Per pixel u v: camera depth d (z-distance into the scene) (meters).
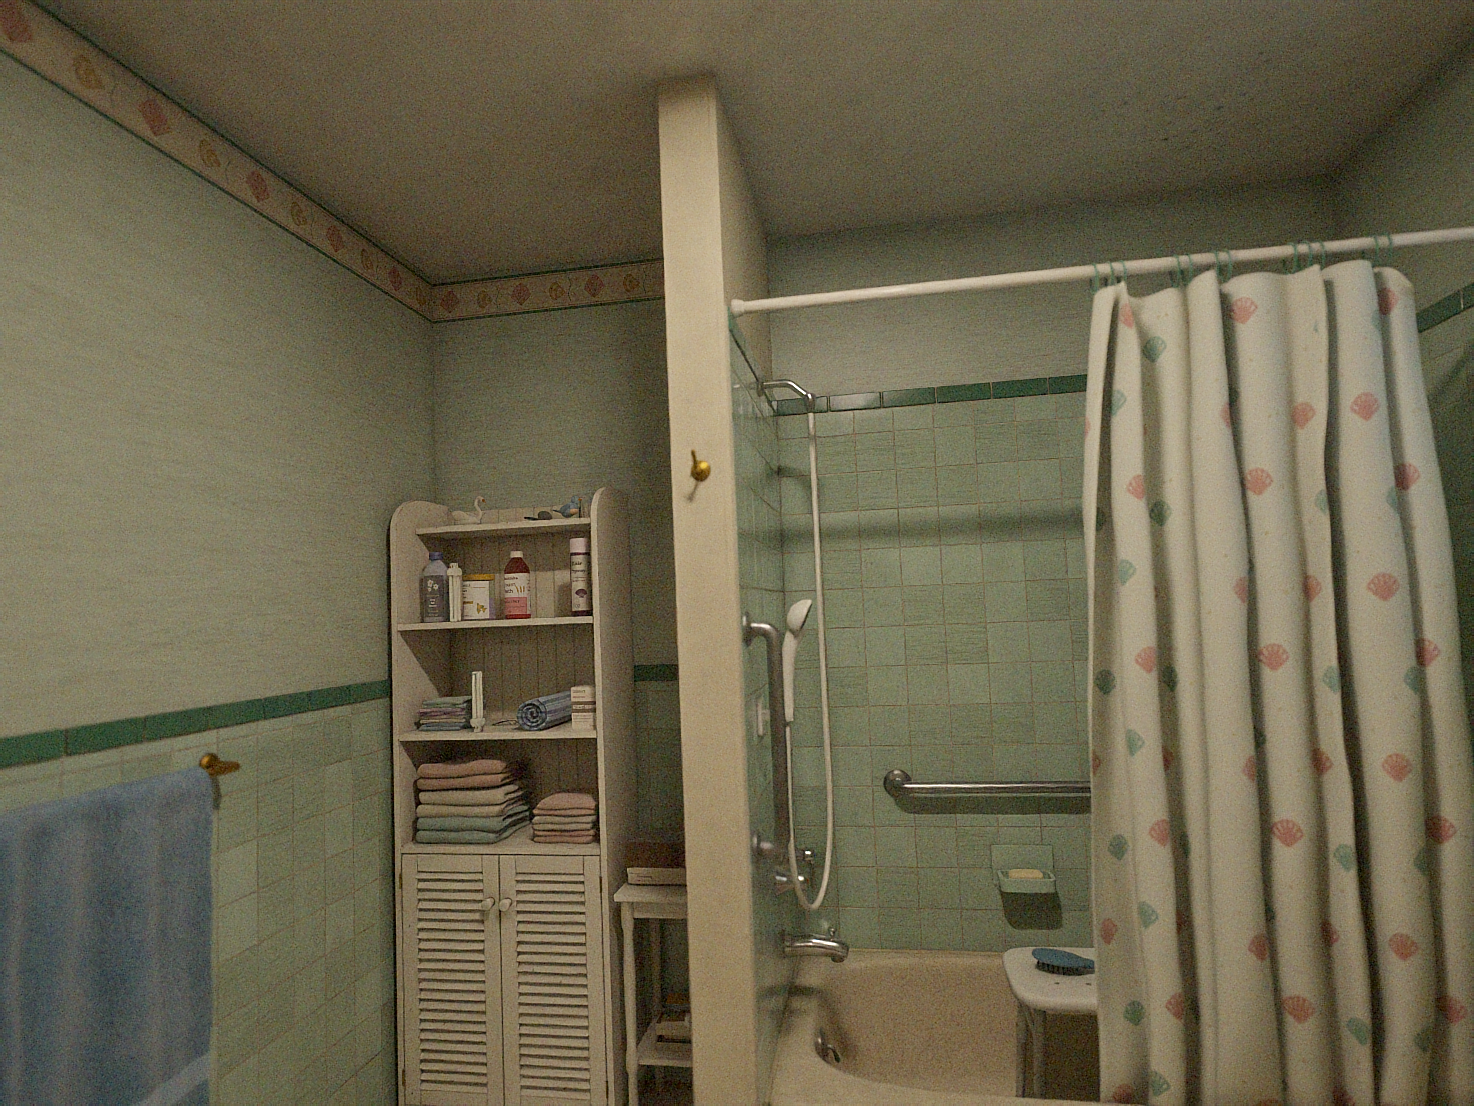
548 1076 2.176
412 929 2.253
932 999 2.227
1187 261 1.589
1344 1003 1.542
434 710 2.328
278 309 1.978
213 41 1.572
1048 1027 2.174
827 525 2.418
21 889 1.229
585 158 2.025
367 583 2.267
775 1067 1.747
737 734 1.634
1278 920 1.539
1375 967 1.546
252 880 1.796
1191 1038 1.636
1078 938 2.240
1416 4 1.605
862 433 2.417
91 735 1.445
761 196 2.246
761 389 2.089
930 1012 2.221
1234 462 1.532
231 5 1.483
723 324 1.685
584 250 2.533
